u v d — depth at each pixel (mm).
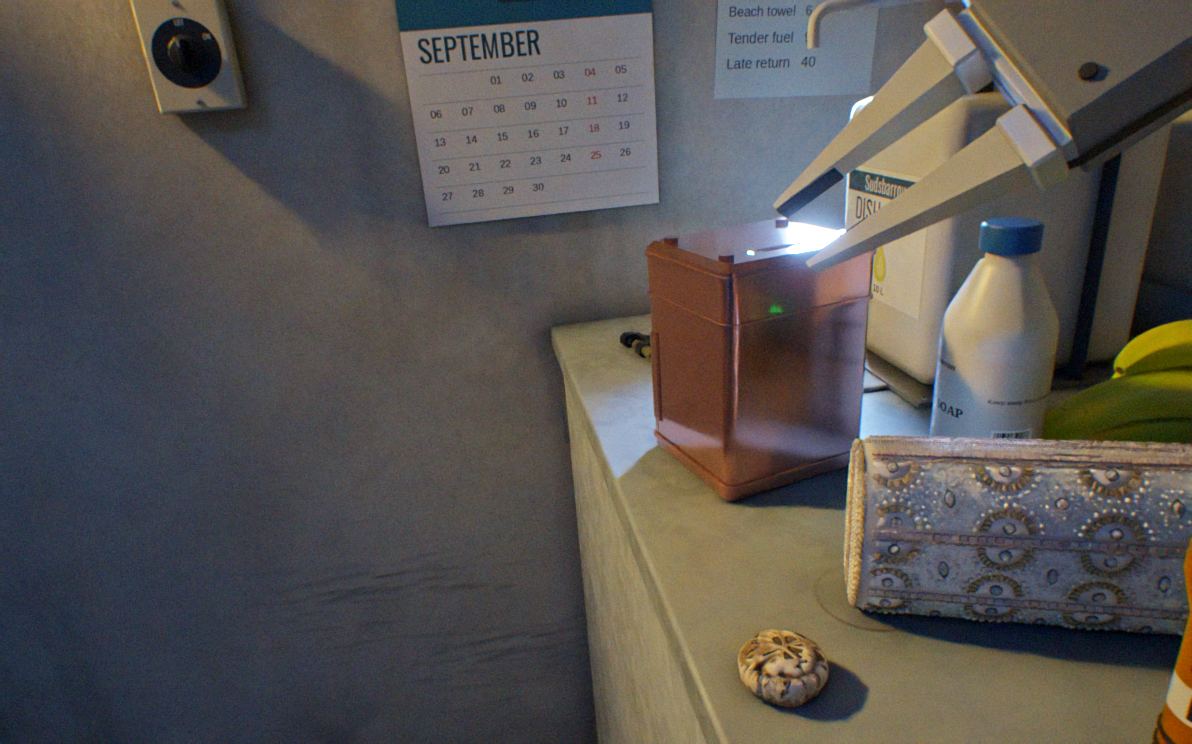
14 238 910
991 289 511
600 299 1050
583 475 940
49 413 991
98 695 1155
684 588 500
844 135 349
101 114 877
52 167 889
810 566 511
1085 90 274
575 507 1164
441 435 1087
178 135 897
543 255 1016
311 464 1073
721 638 454
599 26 921
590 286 1042
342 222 961
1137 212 696
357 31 887
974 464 416
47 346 961
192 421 1024
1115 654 419
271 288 977
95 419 1003
